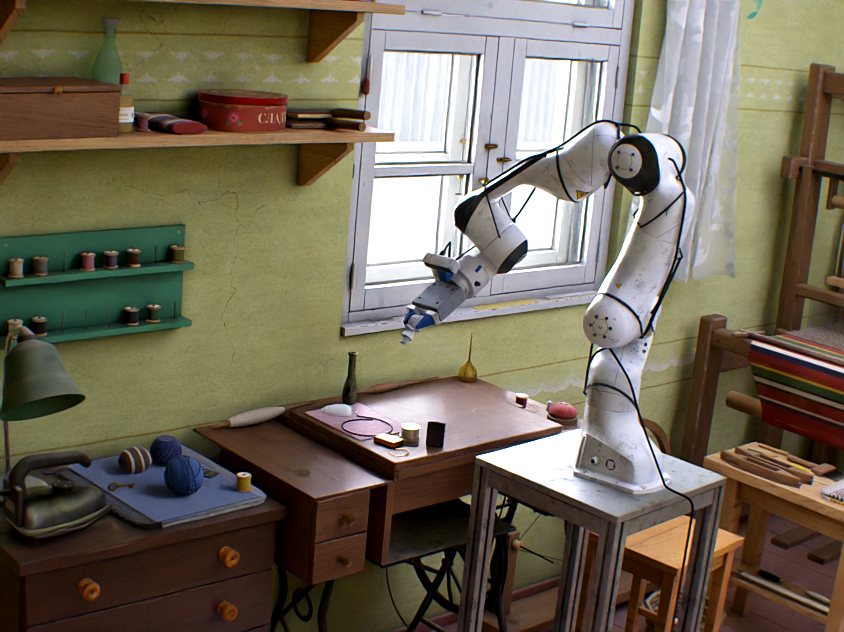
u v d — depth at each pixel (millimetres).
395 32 3100
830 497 3397
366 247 3204
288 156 2949
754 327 4372
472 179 3387
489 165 3410
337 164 3046
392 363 3312
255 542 2621
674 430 4201
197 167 2799
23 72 2480
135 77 2646
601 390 2690
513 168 2747
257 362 3033
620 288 2606
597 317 2589
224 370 2977
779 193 4285
